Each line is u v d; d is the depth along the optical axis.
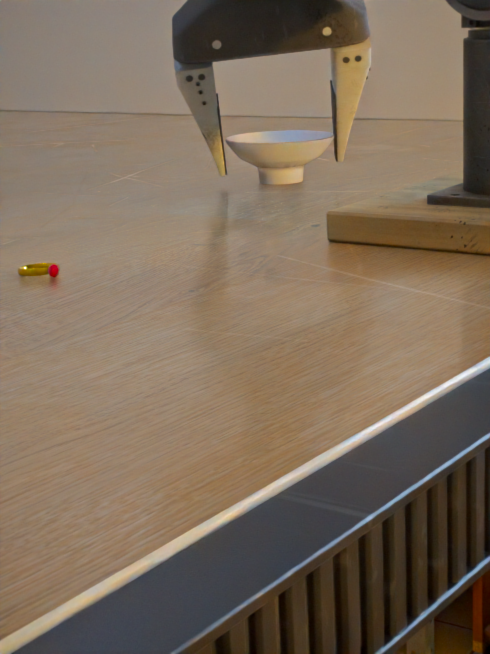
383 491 0.349
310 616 0.320
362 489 0.351
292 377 0.444
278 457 0.369
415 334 0.492
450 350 0.468
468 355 0.461
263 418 0.403
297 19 0.807
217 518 0.332
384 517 0.339
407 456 0.374
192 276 0.609
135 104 1.458
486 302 0.536
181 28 0.811
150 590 0.297
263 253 0.655
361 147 1.067
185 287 0.587
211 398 0.425
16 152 1.137
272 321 0.520
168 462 0.369
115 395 0.433
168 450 0.378
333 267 0.615
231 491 0.345
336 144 0.885
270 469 0.360
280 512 0.338
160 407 0.418
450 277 0.584
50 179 0.958
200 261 0.643
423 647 2.005
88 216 0.789
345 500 0.344
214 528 0.330
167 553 0.315
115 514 0.333
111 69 1.466
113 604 0.291
